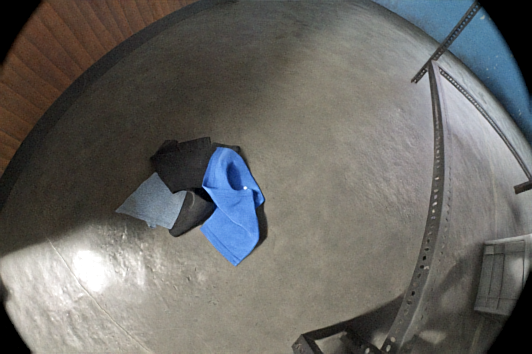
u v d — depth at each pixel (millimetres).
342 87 597
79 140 454
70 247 342
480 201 489
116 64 593
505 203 506
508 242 305
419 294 222
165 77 560
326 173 468
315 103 552
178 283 353
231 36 674
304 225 418
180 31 688
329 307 354
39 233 336
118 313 307
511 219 476
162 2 539
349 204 443
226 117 507
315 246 402
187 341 307
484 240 427
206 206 384
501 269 295
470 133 637
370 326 336
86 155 438
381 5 1293
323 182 458
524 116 841
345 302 359
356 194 454
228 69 584
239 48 638
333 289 369
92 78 531
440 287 368
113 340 278
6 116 250
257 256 388
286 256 391
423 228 432
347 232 418
